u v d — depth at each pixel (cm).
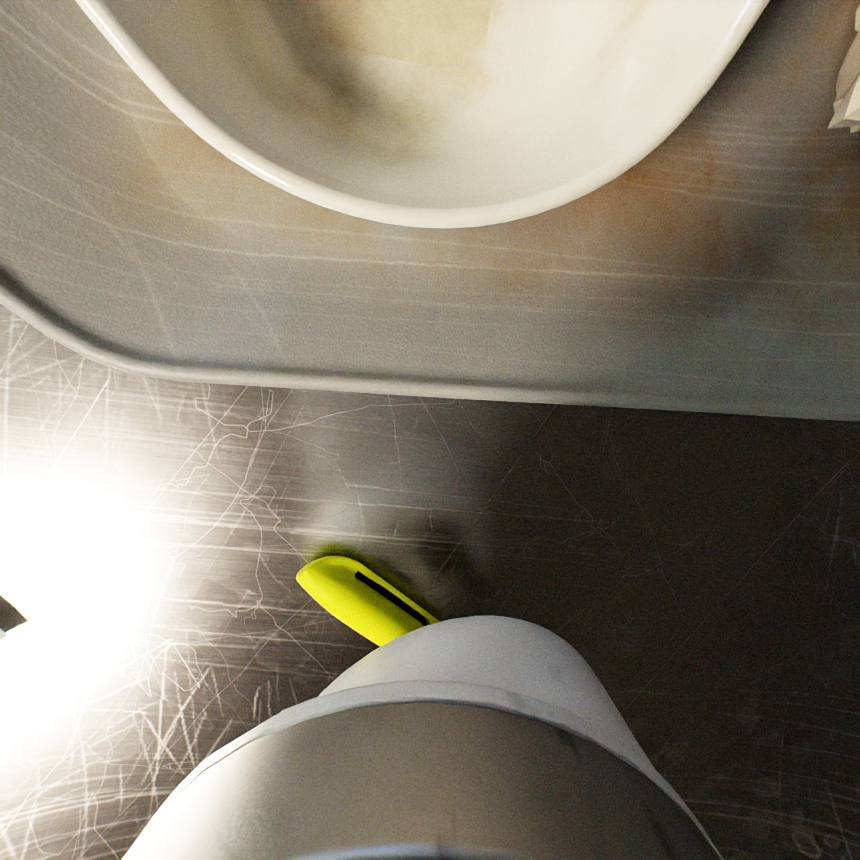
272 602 14.8
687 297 14.1
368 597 14.1
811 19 13.1
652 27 9.8
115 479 13.6
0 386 12.8
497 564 15.4
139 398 13.3
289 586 14.8
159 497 13.8
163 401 13.3
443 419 14.3
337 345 12.2
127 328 11.5
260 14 10.6
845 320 14.7
